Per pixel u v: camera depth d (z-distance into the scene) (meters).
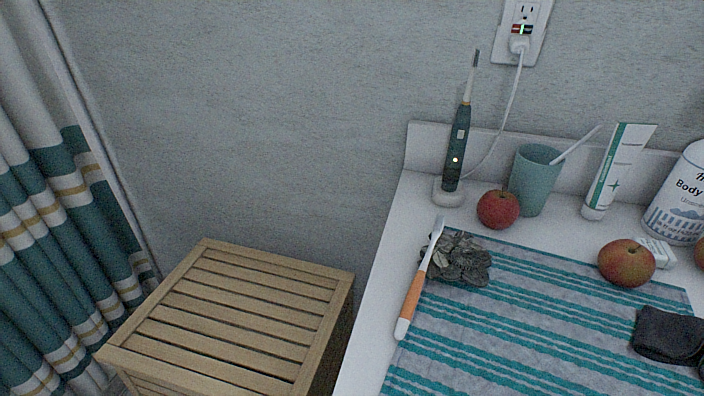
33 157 0.802
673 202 0.559
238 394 0.651
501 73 0.617
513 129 0.666
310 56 0.684
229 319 0.777
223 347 0.727
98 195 0.987
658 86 0.571
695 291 0.513
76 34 0.788
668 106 0.583
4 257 0.740
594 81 0.589
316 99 0.731
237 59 0.725
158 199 1.033
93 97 0.877
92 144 0.953
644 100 0.587
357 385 0.404
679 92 0.569
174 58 0.760
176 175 0.959
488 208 0.583
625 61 0.563
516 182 0.612
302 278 0.867
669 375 0.414
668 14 0.519
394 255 0.559
